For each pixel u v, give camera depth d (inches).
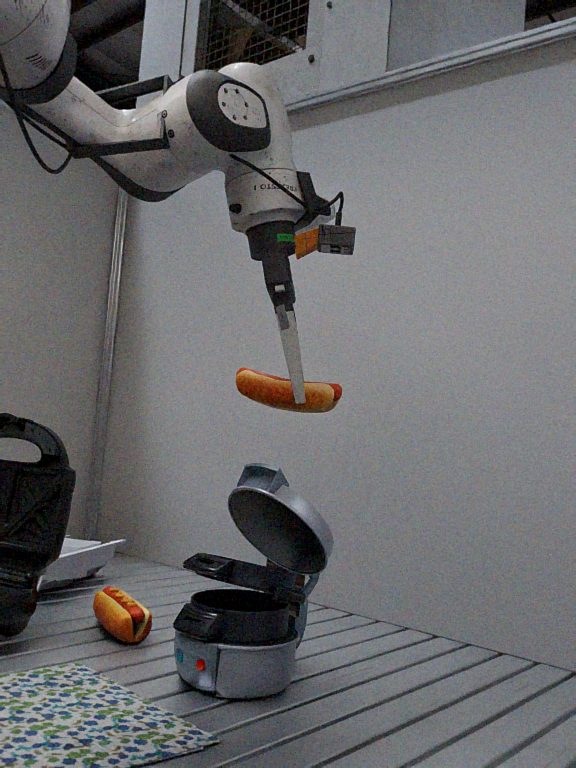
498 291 45.29
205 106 29.79
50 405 64.81
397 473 48.49
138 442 65.39
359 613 49.24
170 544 61.47
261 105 31.98
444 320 47.43
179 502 61.30
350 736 29.06
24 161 62.49
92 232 67.73
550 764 27.94
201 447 60.31
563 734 31.06
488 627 43.56
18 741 25.94
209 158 31.09
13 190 61.79
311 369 53.90
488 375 45.15
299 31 88.57
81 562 50.32
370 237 51.76
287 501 34.23
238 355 58.71
